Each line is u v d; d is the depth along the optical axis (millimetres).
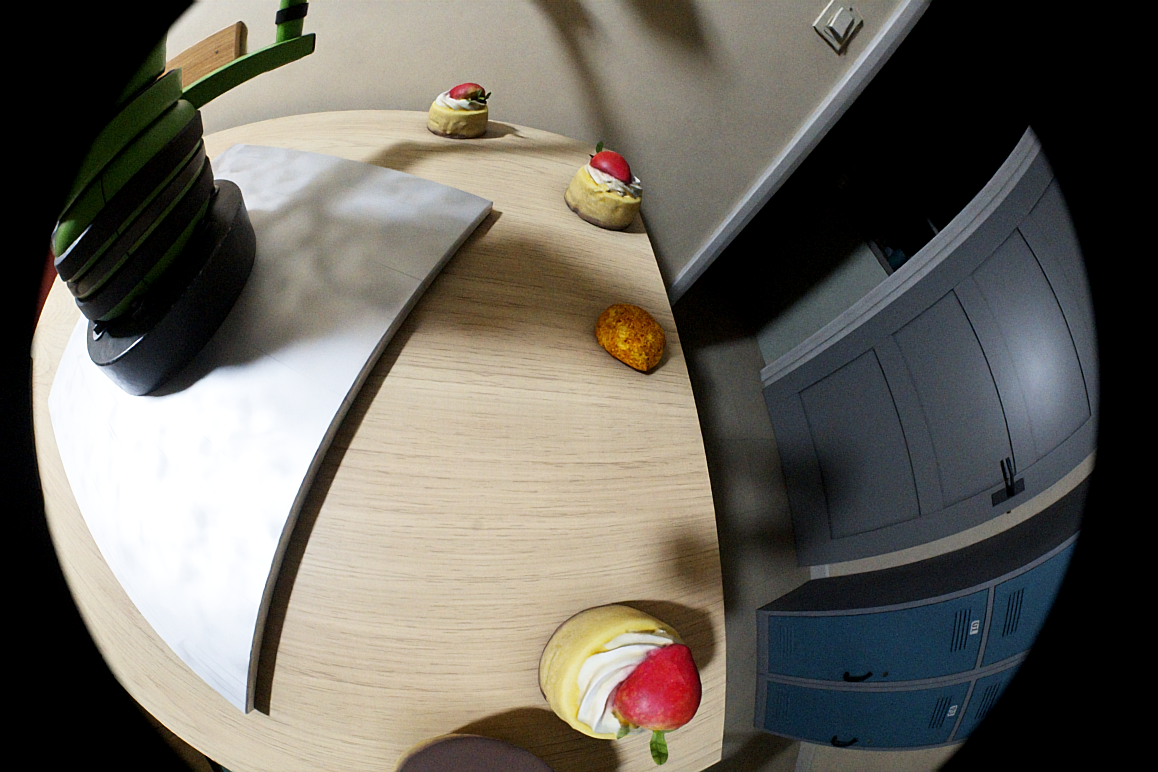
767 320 1570
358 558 134
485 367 205
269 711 63
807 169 2625
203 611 68
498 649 136
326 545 130
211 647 59
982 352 440
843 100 279
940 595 322
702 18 233
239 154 190
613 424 219
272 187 189
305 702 79
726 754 618
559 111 403
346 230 198
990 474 372
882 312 847
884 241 993
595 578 171
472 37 269
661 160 488
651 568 183
